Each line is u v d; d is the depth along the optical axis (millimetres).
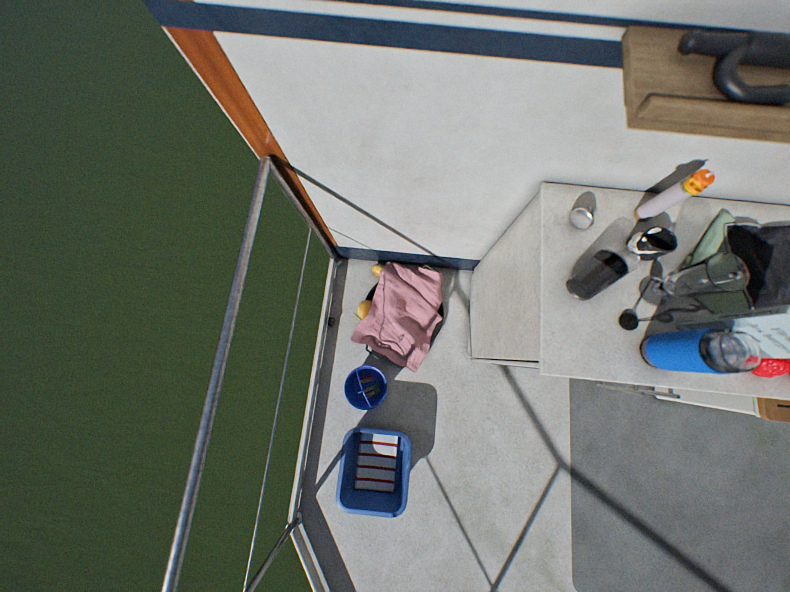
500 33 383
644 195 667
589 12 351
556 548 1164
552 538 1171
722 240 635
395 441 1223
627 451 1240
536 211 712
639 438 1251
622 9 345
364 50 423
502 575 1143
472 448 1237
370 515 1066
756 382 584
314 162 694
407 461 1105
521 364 711
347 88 488
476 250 1139
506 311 853
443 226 961
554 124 517
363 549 1156
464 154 615
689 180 520
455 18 372
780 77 344
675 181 631
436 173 688
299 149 654
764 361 558
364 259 1393
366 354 1312
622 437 1251
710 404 1039
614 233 647
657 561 1158
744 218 657
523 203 777
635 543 1170
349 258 1402
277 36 415
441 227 970
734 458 1239
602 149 563
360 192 806
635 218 655
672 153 555
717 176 603
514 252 836
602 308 611
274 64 459
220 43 435
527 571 1147
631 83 342
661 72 344
